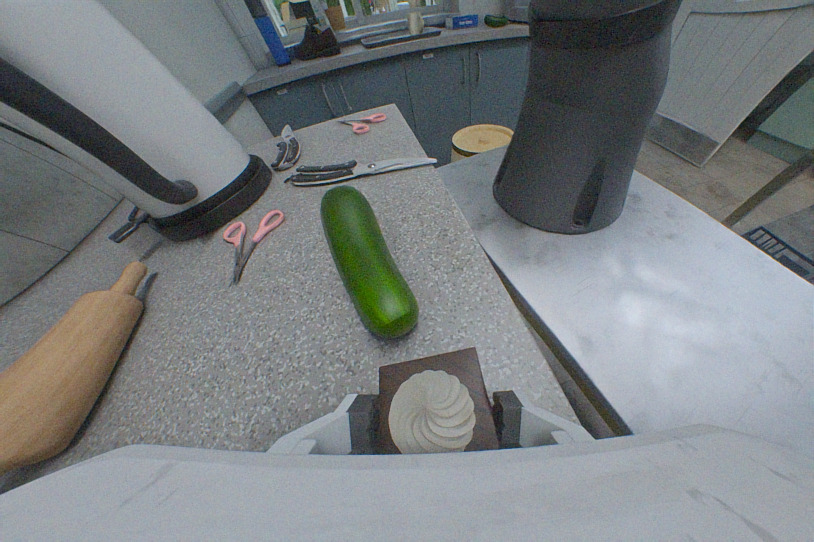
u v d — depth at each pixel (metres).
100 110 0.150
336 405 0.137
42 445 0.118
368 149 0.319
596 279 0.283
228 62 0.805
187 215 0.231
